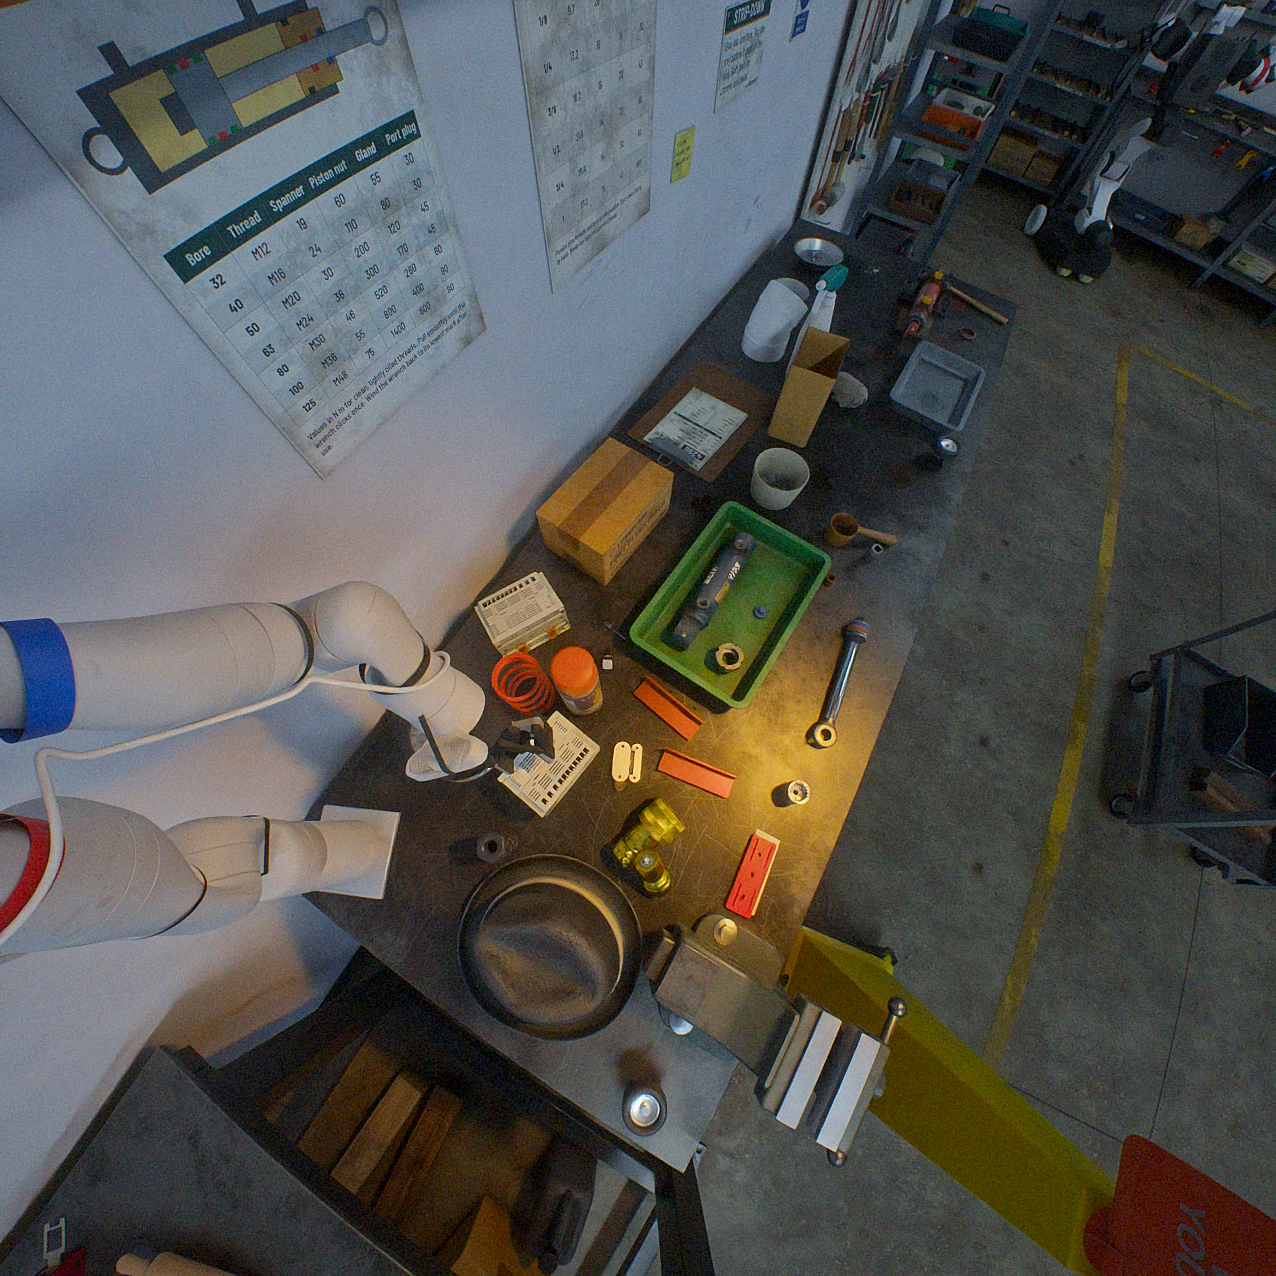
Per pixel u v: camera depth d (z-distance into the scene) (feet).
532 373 2.475
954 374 3.796
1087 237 8.866
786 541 2.952
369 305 1.489
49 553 1.042
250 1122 1.932
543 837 2.394
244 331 1.204
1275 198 7.722
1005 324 4.137
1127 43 7.362
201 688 0.833
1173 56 6.466
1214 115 7.887
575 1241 3.184
